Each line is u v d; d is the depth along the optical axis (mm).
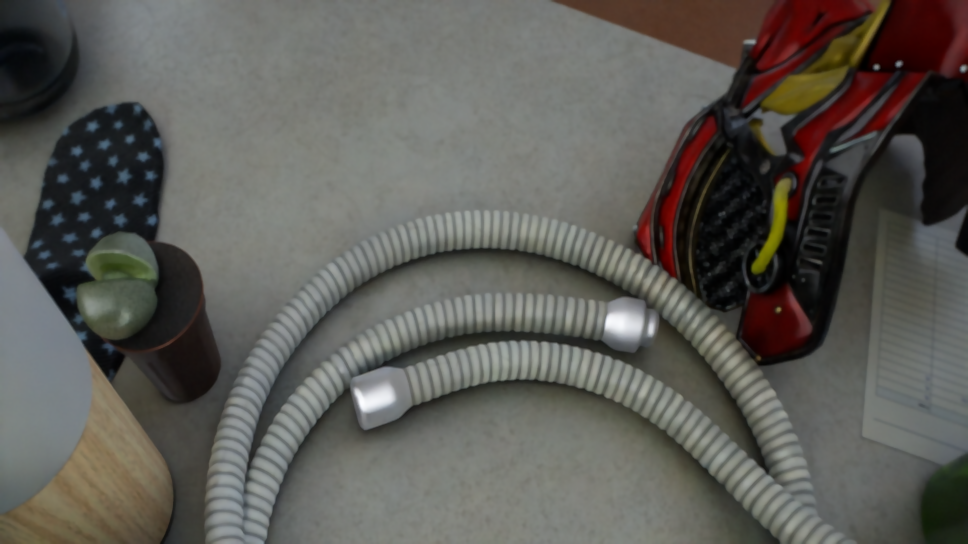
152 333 266
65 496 214
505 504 299
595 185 363
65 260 324
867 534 298
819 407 319
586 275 342
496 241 335
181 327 267
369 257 323
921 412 319
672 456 309
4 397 173
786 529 268
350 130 372
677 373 324
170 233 345
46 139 365
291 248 344
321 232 348
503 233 332
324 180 360
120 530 252
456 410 314
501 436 310
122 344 264
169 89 380
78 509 224
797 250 271
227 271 338
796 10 295
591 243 327
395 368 299
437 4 409
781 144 376
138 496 255
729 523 298
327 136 370
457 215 331
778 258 276
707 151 300
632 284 326
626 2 1709
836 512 301
